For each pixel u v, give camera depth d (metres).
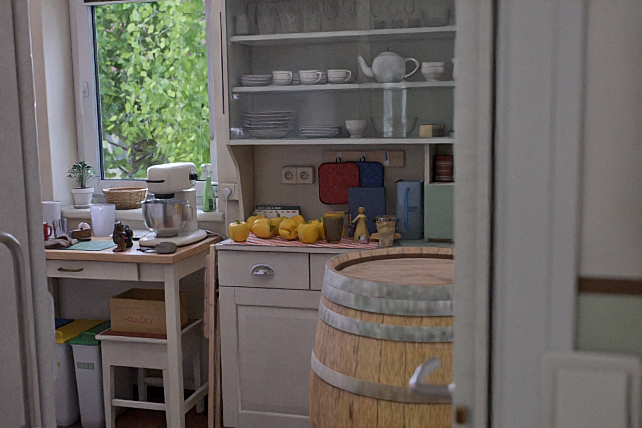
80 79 3.794
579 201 0.601
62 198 3.759
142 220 3.570
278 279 2.957
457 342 0.834
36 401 1.689
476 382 0.821
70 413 3.342
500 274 0.647
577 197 0.597
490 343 0.842
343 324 2.036
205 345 3.572
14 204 1.602
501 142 0.632
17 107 1.606
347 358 2.019
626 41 0.576
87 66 3.773
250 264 2.981
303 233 2.921
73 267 3.119
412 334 1.927
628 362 0.601
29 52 1.641
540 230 0.608
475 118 0.795
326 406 2.082
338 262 2.312
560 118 0.592
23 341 1.484
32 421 1.510
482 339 0.812
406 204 2.931
